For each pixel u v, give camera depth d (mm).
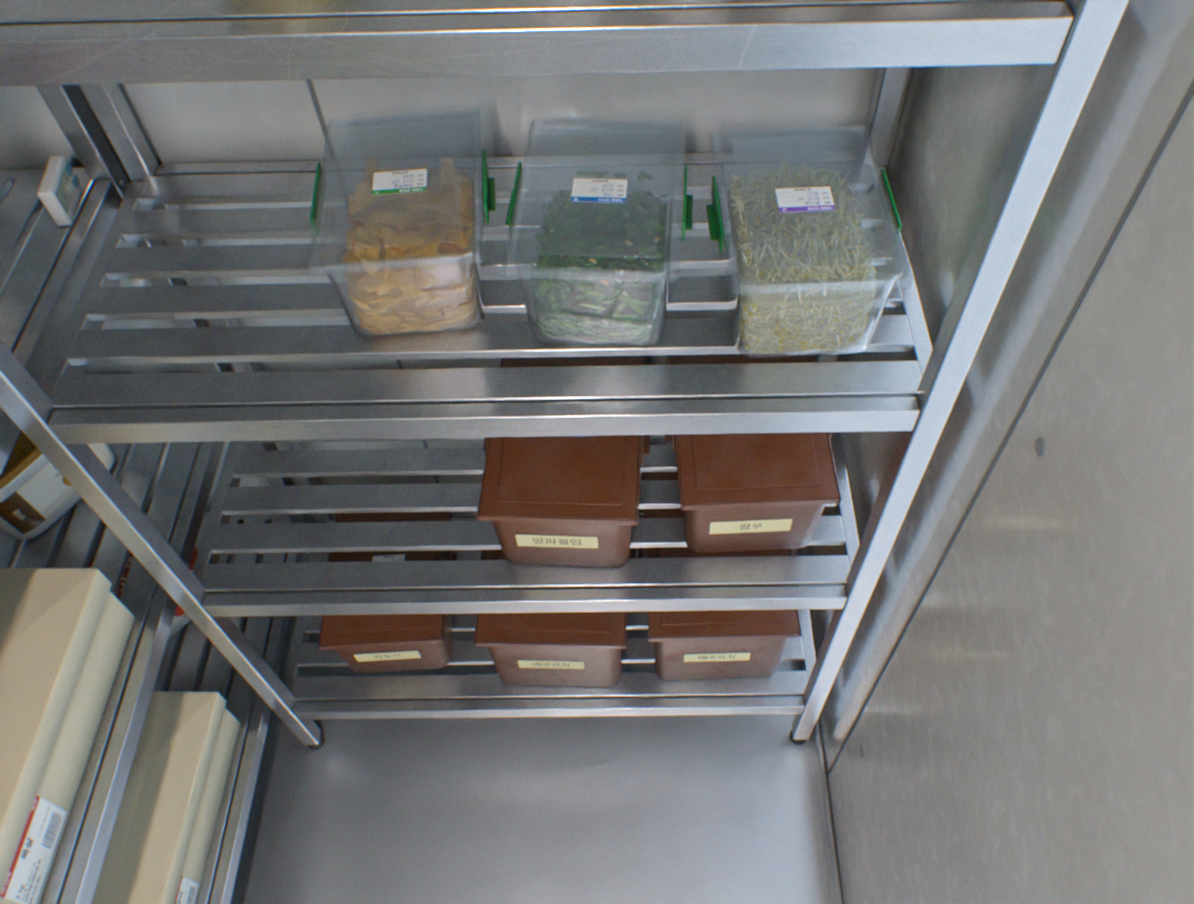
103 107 1119
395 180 996
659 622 1518
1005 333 871
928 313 1095
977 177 935
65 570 1211
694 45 635
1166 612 614
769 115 1189
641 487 1419
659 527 1378
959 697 1010
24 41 631
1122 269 662
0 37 633
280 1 650
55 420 981
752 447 1267
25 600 1188
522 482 1243
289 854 1717
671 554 1587
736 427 985
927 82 1086
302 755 1820
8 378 921
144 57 641
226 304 1071
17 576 1208
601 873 1687
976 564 954
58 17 644
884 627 1310
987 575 925
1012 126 848
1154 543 627
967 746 988
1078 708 739
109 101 1113
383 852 1715
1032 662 823
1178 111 591
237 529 1392
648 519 1387
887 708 1301
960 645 1005
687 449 1270
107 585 1233
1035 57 643
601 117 1190
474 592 1325
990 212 772
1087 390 716
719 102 1173
